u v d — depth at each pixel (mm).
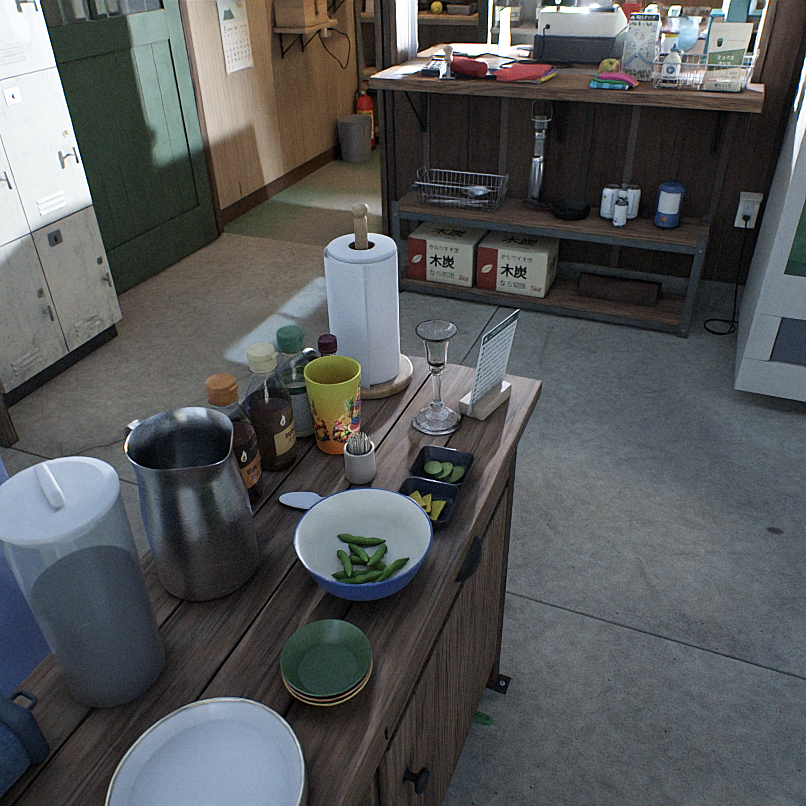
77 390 2693
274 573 885
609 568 1916
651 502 2122
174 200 3537
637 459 2287
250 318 3139
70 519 614
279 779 651
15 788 673
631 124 2826
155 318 3158
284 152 4495
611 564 1927
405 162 3271
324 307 3210
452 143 3143
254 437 947
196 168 3615
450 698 1183
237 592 862
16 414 2571
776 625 1754
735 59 2503
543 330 2993
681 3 4580
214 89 3769
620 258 3125
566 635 1743
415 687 965
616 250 3107
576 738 1528
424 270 3232
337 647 772
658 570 1906
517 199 3129
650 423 2443
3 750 645
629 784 1446
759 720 1552
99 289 2838
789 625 1753
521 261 3032
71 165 2598
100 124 3040
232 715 701
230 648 797
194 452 871
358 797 805
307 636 770
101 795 666
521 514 2093
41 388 2709
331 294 1134
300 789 627
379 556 867
